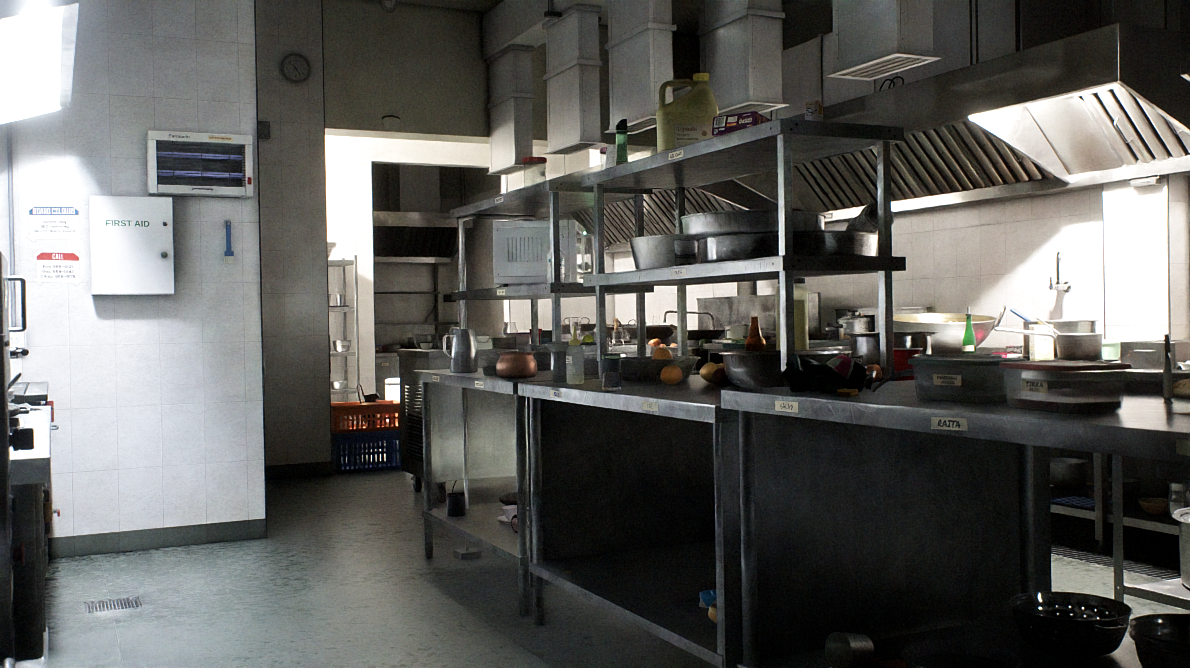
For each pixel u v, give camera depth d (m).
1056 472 5.742
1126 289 5.718
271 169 7.902
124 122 5.458
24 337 5.230
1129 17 5.668
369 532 5.850
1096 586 4.427
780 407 2.581
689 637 3.048
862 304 7.814
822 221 3.253
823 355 3.191
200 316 5.610
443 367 6.709
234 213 5.680
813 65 7.469
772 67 6.488
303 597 4.485
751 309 8.703
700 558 4.042
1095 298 6.069
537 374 4.617
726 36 6.626
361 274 10.145
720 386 3.533
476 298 4.943
